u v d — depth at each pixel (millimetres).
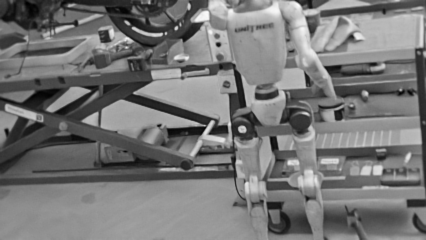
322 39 2831
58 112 4601
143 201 3792
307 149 2828
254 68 2650
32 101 4124
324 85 2771
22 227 3775
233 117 2804
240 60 2644
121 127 4840
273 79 2664
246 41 2604
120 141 3976
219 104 4901
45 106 4186
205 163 4081
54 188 4144
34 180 4229
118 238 3484
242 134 2801
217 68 3522
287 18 2572
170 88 5398
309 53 2553
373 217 3240
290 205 3472
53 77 3805
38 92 4257
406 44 2720
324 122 2913
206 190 3775
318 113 3130
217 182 3836
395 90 3201
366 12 4439
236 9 2593
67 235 3606
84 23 6457
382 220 3205
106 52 3778
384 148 3335
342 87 3262
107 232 3558
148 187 3933
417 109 2979
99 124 4114
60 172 4215
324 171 3253
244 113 2777
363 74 4352
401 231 3099
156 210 3674
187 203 3682
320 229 2954
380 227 3156
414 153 3306
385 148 3333
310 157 2847
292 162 3384
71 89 5823
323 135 4033
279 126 2976
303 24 2565
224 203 3610
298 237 3201
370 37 2878
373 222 3203
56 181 4188
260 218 2946
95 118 5095
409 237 3047
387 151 3337
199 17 3289
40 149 4741
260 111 2725
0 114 5562
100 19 6569
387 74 4288
